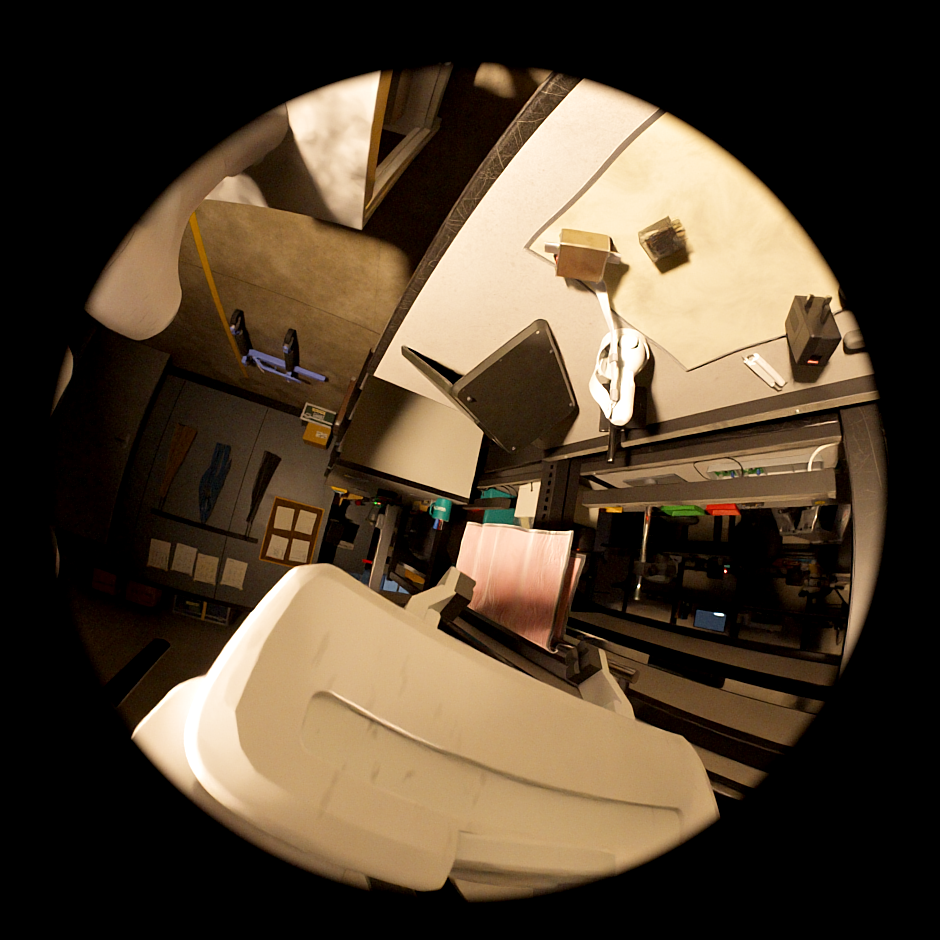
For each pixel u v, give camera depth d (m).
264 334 1.847
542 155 0.185
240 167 0.263
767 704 0.270
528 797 0.062
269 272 1.251
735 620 2.534
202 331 1.852
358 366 2.134
